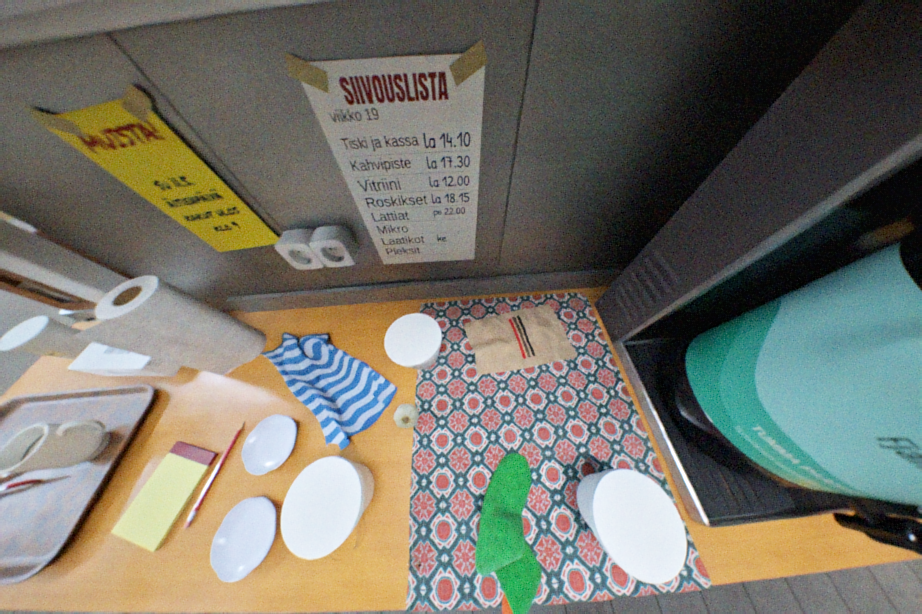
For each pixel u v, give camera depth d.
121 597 0.293
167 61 0.198
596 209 0.375
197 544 0.323
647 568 0.234
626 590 0.280
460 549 0.312
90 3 0.140
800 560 0.284
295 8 0.179
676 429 0.364
